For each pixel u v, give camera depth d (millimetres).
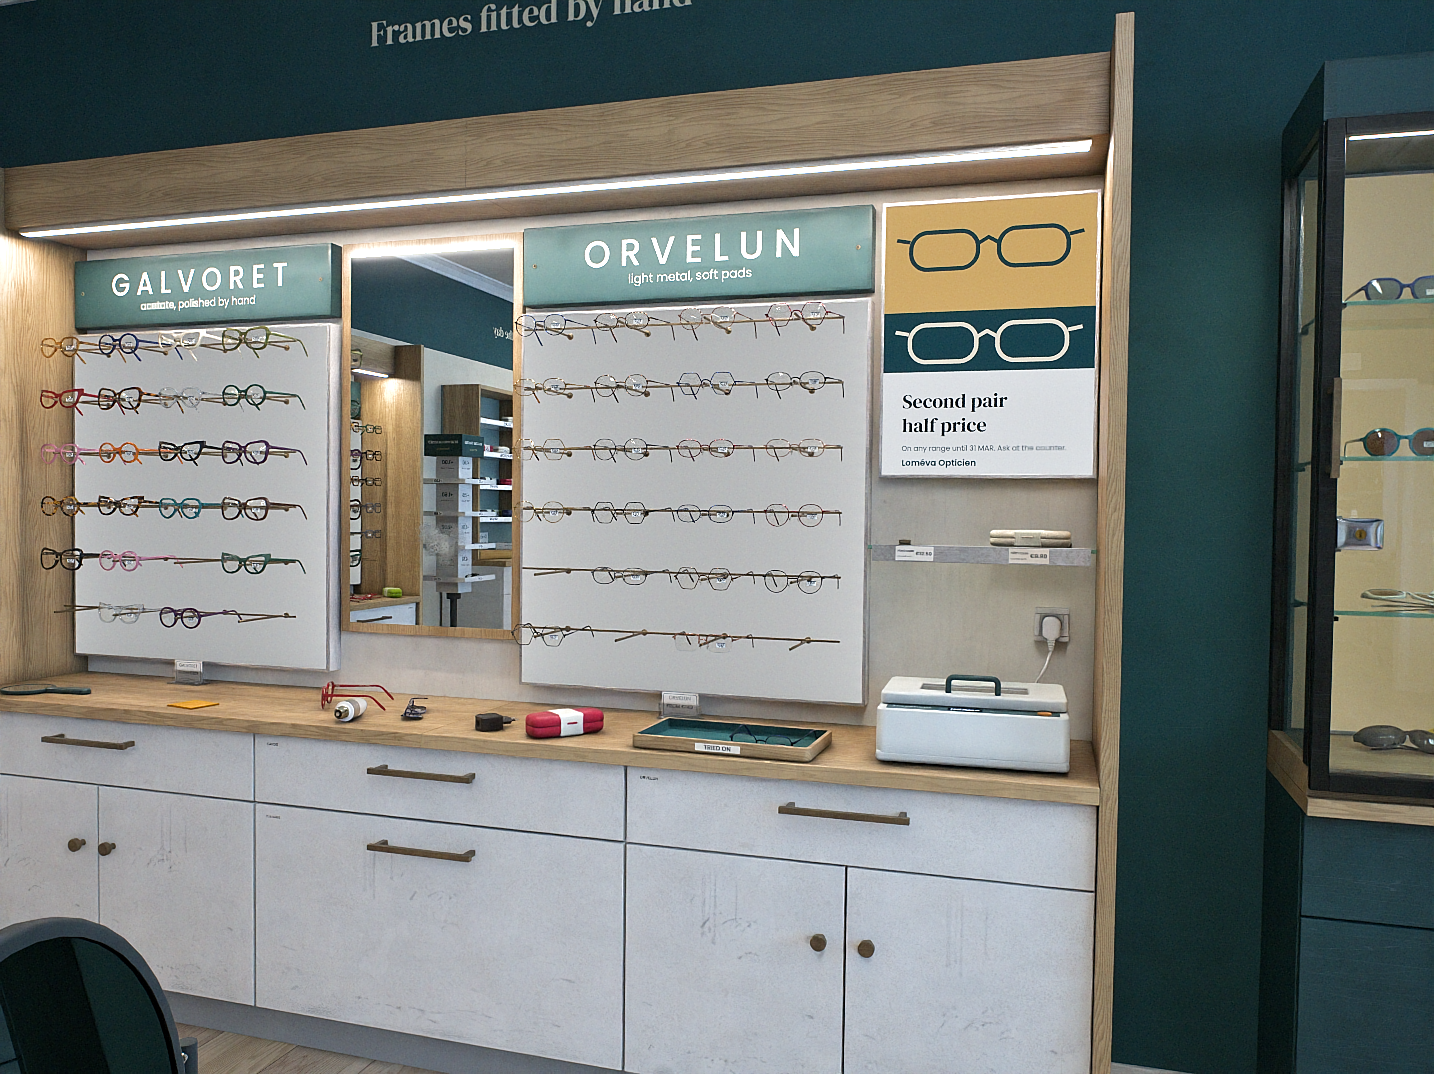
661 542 2466
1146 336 2218
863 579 2334
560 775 2185
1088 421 2203
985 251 2254
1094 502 2242
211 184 2561
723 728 2265
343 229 2738
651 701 2536
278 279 2755
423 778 2227
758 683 2407
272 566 2774
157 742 2478
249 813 2408
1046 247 2219
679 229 2442
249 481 2788
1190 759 2212
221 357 2805
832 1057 2036
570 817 2181
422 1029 2292
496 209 2540
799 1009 2052
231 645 2816
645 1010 2144
